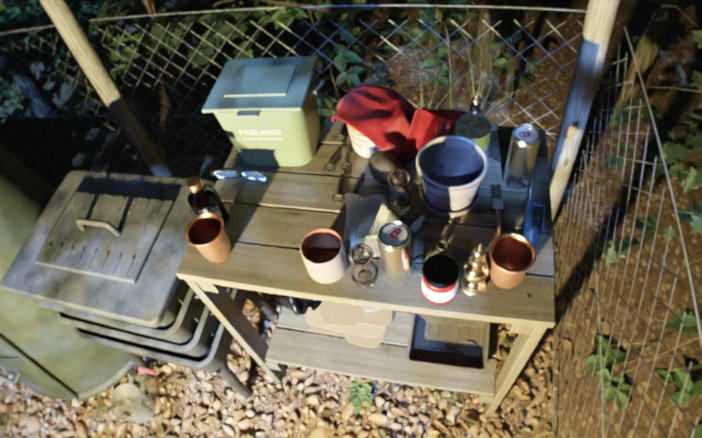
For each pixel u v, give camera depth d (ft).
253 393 5.291
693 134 4.625
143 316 3.183
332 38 8.250
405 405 4.984
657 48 6.084
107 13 6.163
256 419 5.009
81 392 5.343
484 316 2.707
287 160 3.538
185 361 4.053
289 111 3.056
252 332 4.329
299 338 4.764
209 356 4.058
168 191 3.873
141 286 3.337
